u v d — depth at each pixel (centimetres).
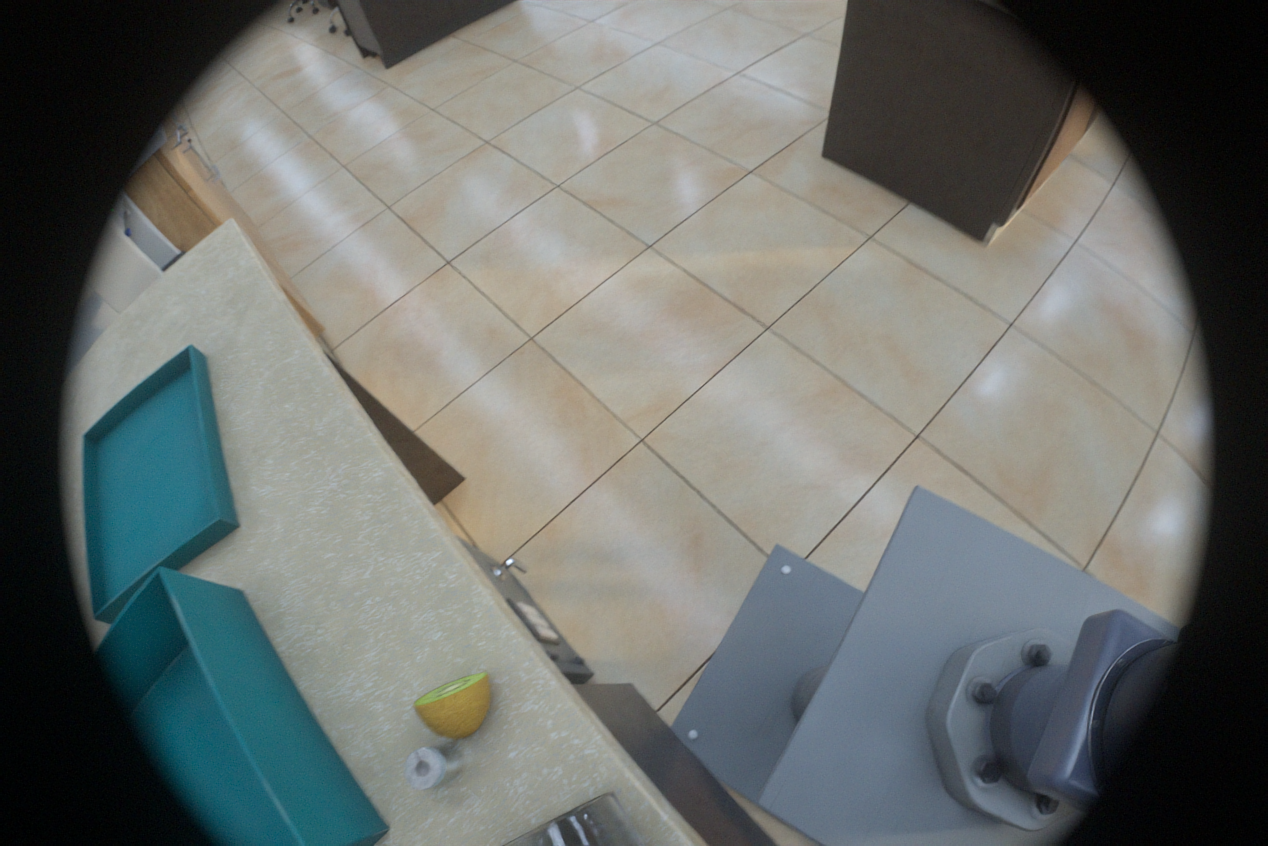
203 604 33.5
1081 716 24.4
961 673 38.3
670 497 133.8
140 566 41.7
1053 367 135.6
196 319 55.8
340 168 223.9
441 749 31.1
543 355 159.0
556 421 148.1
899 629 44.1
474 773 32.1
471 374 159.4
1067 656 37.0
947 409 134.5
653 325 158.7
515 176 200.3
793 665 111.8
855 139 167.3
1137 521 114.2
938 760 38.6
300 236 204.8
